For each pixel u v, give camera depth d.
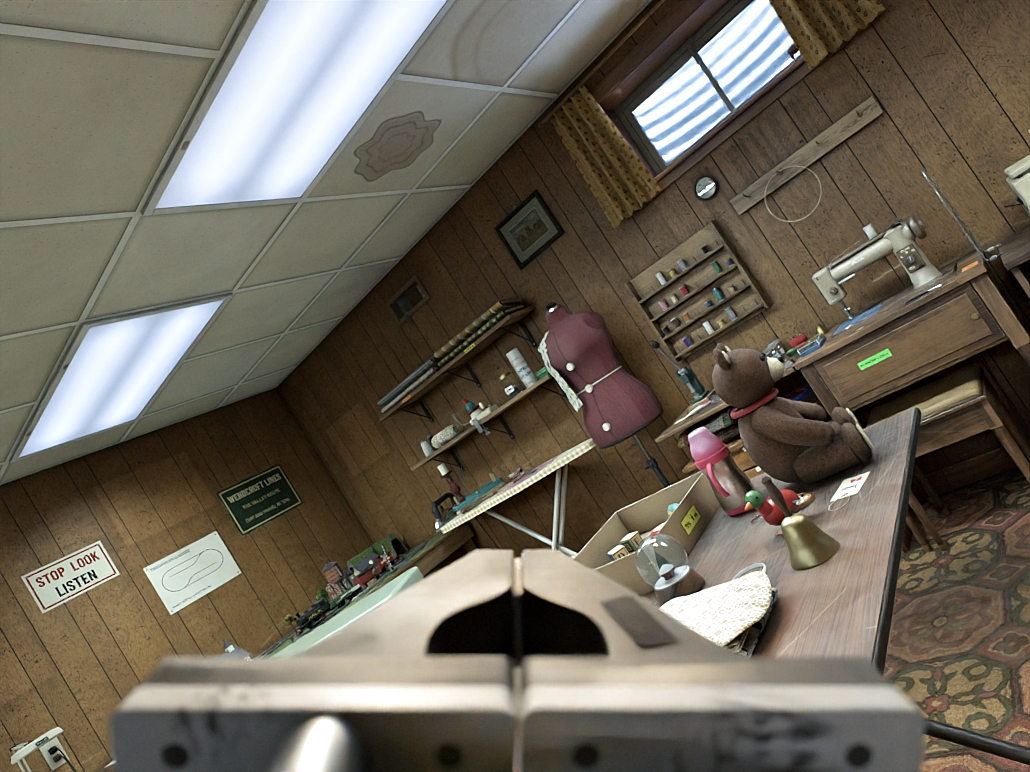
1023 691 1.482
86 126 1.553
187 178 1.927
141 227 2.032
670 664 0.079
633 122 2.994
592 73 2.746
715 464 1.205
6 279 1.885
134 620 3.374
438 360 3.525
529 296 3.308
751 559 0.981
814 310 2.643
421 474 4.080
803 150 2.477
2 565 3.119
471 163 3.045
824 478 1.107
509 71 2.477
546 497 3.623
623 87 2.837
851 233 2.495
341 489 4.530
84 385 2.773
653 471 3.231
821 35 2.306
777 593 0.815
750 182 2.626
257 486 4.146
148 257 2.203
